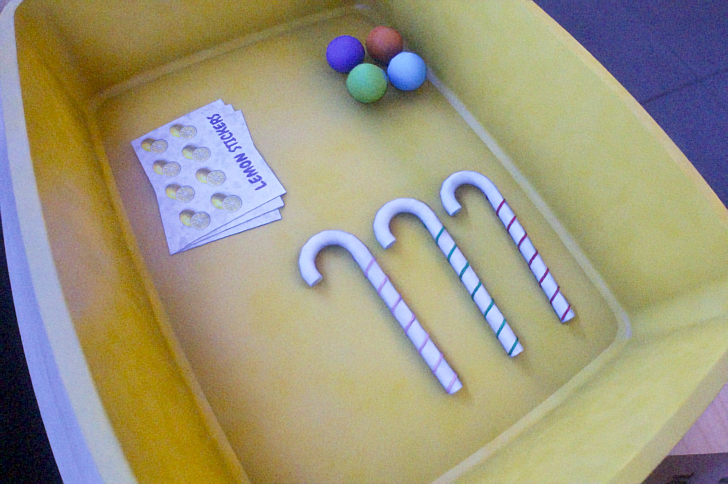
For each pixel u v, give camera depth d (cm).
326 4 37.2
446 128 33.6
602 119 24.3
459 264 27.8
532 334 27.2
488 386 25.5
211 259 27.3
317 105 33.3
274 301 26.6
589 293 28.8
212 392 23.9
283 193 29.4
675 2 92.7
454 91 34.6
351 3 38.5
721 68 82.3
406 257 28.6
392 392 24.9
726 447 25.0
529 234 30.3
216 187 29.1
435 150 32.5
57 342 14.3
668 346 21.9
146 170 29.2
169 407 19.5
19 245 26.7
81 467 21.4
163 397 19.5
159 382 20.1
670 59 79.6
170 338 24.8
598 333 27.6
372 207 29.9
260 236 28.3
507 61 28.7
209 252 27.5
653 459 14.3
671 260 23.5
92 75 30.3
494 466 21.8
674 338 22.3
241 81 33.8
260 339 25.5
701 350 18.4
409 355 25.9
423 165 31.8
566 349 26.9
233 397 23.9
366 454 23.3
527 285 28.6
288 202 29.5
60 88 26.9
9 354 39.6
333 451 23.2
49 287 15.1
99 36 28.2
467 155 32.6
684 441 25.1
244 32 35.3
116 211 27.6
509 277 28.7
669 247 23.4
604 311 28.3
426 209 29.1
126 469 12.8
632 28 82.4
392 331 26.5
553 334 27.3
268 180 29.7
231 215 28.3
